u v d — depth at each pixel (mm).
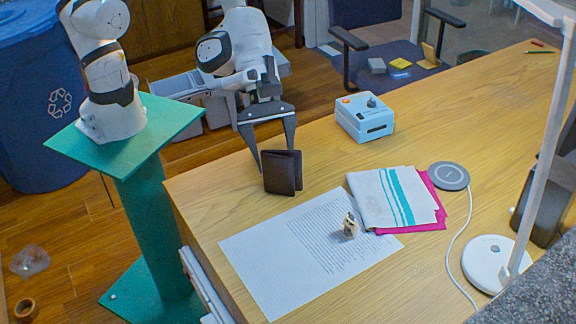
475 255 772
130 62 3213
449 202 913
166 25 3180
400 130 1125
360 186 941
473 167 998
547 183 729
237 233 874
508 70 1373
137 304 1587
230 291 766
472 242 799
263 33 902
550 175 730
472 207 897
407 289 751
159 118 1217
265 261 815
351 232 833
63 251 1813
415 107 1208
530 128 1112
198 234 875
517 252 678
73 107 2031
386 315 713
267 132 2447
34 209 2029
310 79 2904
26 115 1836
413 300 732
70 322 1533
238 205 936
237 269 803
